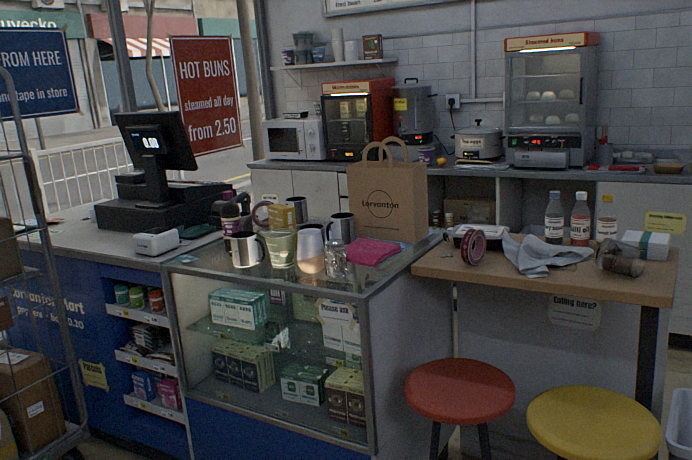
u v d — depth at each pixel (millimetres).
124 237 2241
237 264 1802
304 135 3791
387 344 1671
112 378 2257
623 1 3025
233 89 3981
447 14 3508
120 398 2266
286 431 1826
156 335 2182
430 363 1704
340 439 1710
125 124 2254
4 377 2055
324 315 1620
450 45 3542
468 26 3463
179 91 3569
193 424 2067
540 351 1971
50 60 2849
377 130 3596
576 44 2819
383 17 3721
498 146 3282
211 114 3819
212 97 3815
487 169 3115
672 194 2681
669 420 1622
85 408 2201
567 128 2943
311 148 3759
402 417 1804
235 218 1871
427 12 3567
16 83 2716
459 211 3585
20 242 2312
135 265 1972
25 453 2123
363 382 1602
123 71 3193
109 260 2040
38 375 2108
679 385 2585
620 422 1376
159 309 2041
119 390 2254
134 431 2277
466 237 1637
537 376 2001
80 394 2178
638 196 2757
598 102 3206
